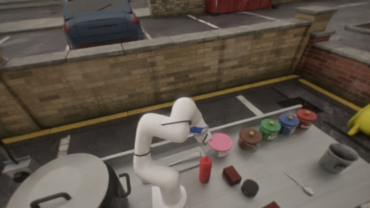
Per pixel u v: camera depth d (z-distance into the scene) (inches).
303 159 36.01
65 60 75.51
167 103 104.53
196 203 30.27
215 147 35.80
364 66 88.80
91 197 20.37
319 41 108.62
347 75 96.63
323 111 94.20
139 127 23.19
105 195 21.34
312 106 98.00
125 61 84.73
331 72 103.80
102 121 94.76
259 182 32.64
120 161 36.78
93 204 19.91
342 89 100.65
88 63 80.10
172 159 37.54
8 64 72.78
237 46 98.83
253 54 105.88
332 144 33.25
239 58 104.55
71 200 19.72
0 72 70.95
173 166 36.17
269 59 112.37
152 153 38.40
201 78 105.27
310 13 100.57
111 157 35.33
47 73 77.47
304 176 33.11
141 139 23.47
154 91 100.81
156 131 22.18
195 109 23.25
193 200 30.69
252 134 36.79
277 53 111.24
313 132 41.64
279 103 101.72
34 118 88.83
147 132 22.88
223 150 35.02
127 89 94.65
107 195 21.61
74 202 19.65
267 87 114.92
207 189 32.11
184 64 95.70
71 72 80.30
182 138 21.44
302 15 106.07
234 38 95.04
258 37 99.34
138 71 90.04
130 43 86.62
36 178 22.43
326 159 33.15
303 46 111.23
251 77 117.59
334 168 32.50
